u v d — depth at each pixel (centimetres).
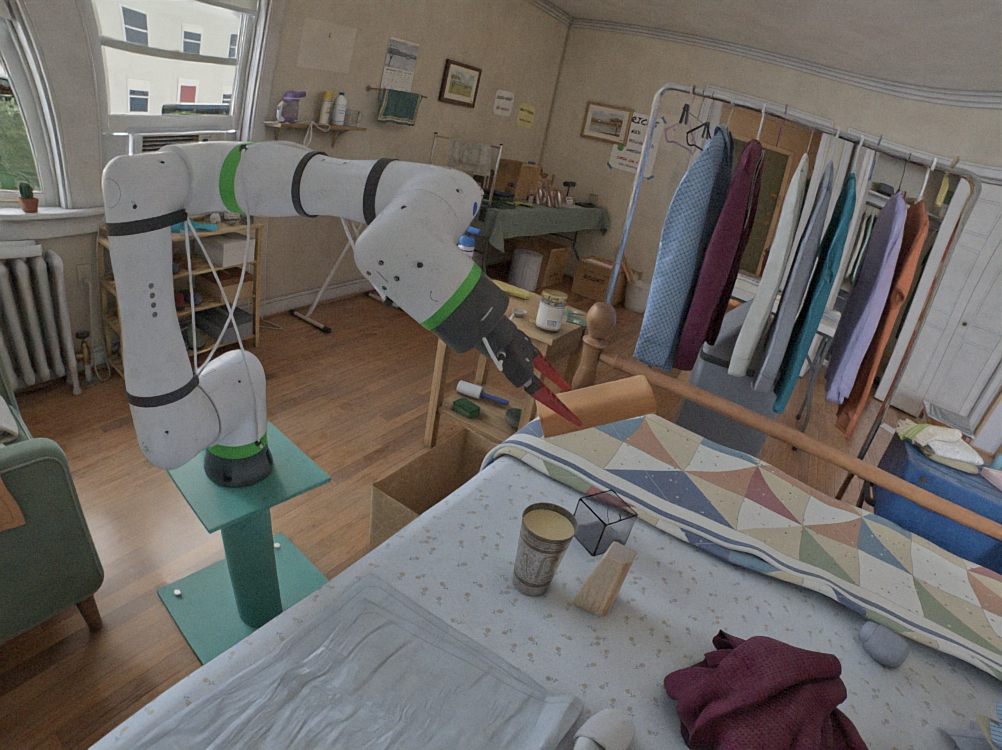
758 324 129.5
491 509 96.2
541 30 401.0
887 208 121.3
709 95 136.6
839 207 125.9
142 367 68.4
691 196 129.6
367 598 71.7
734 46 361.3
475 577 80.3
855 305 137.3
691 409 201.4
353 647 63.3
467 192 69.1
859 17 231.2
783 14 259.9
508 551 87.0
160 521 142.9
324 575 144.1
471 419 203.6
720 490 111.6
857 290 137.3
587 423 73.3
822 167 359.3
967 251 317.6
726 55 370.2
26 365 162.3
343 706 54.9
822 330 244.9
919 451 127.1
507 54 380.2
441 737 54.1
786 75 350.0
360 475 189.3
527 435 118.1
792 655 60.7
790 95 354.4
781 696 56.7
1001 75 258.9
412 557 81.5
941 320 342.3
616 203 467.8
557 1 375.2
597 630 74.7
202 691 50.9
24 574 81.0
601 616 77.5
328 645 62.5
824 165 359.2
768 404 188.5
